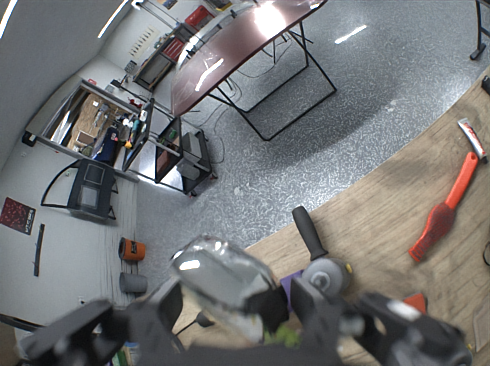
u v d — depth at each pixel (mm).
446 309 168
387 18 1282
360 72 1387
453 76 772
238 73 2602
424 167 283
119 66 5052
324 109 1524
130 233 2897
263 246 462
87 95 6390
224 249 111
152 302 73
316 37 1877
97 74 3939
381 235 309
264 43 832
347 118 1366
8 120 969
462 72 697
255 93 2172
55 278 1441
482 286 125
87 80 3508
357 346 251
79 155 2574
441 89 862
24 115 1438
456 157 234
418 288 227
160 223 2532
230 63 951
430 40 917
